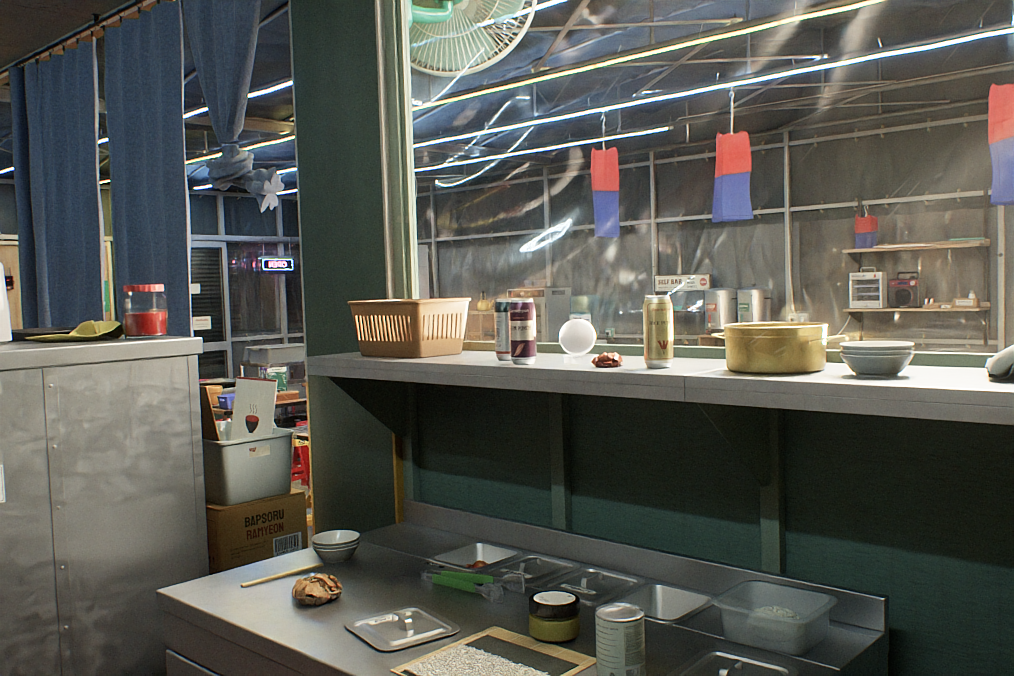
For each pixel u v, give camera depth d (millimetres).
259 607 1780
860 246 6457
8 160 7987
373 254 2511
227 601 1820
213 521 2551
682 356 1897
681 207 7736
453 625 1636
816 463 1731
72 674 1925
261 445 2629
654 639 1556
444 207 9684
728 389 1485
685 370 1620
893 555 1643
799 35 6014
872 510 1664
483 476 2344
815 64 4836
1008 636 1522
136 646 2027
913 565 1620
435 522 2316
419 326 2089
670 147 7701
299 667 1556
